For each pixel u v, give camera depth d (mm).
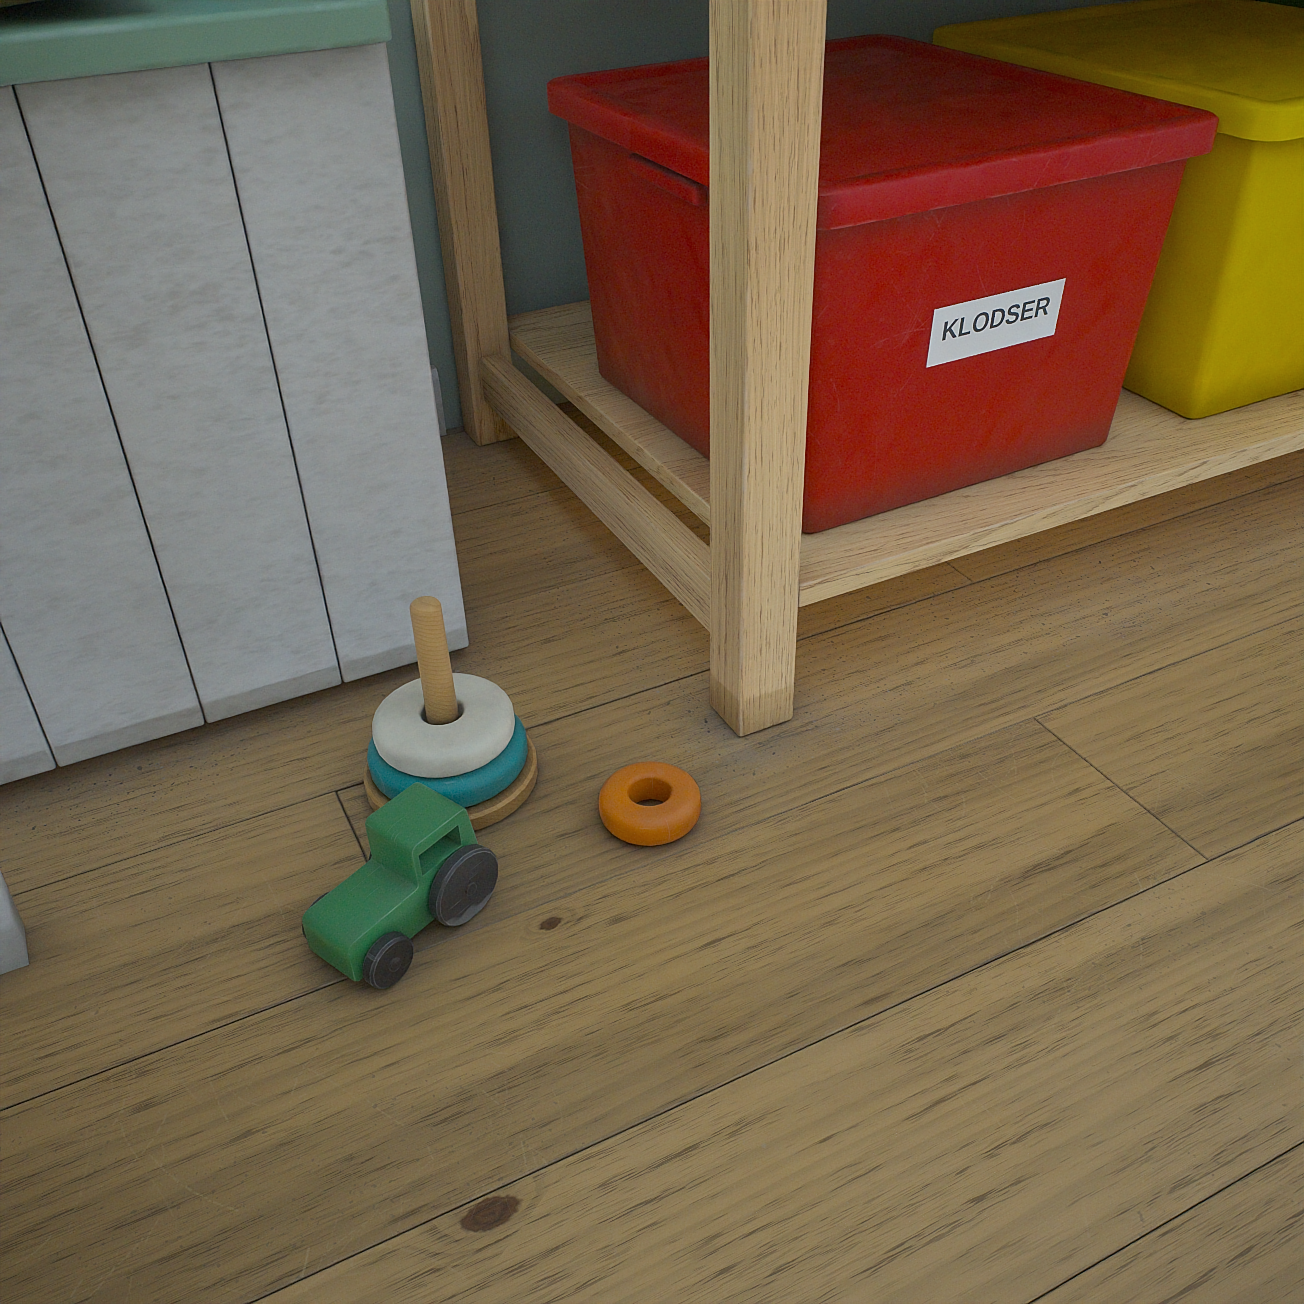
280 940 726
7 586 758
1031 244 811
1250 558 1035
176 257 705
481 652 954
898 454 861
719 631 840
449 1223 583
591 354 1139
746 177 646
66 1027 679
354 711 899
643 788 806
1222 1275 553
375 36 671
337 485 822
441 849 714
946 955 703
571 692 910
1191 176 916
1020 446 917
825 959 703
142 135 666
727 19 619
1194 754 837
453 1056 658
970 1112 622
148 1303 556
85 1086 649
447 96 1053
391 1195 595
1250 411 1006
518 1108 631
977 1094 631
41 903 755
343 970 685
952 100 892
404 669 939
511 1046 662
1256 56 985
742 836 785
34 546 753
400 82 1083
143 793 833
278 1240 578
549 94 959
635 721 882
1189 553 1043
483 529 1108
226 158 691
